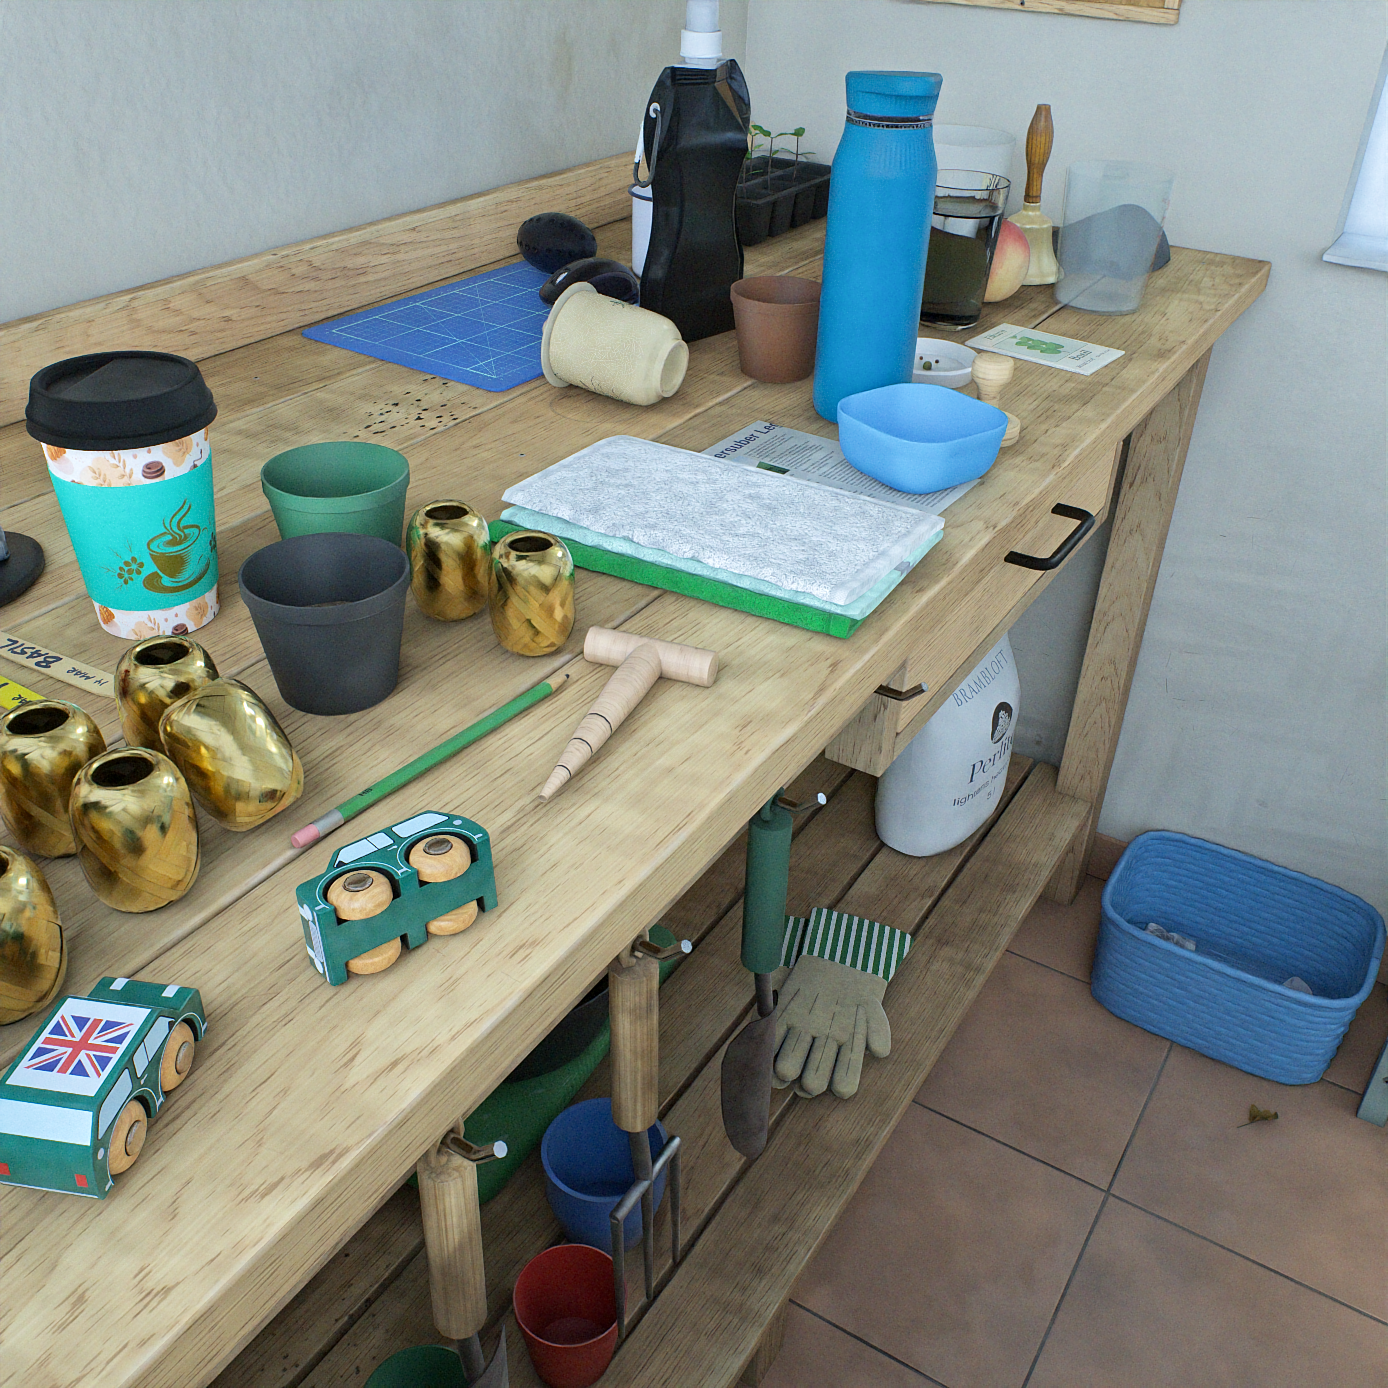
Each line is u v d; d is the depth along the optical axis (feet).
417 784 2.046
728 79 3.582
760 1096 2.783
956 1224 4.724
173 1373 1.316
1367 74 4.421
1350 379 4.847
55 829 1.819
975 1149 4.996
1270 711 5.550
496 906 1.804
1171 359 3.856
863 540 2.630
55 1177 1.378
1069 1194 4.844
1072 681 5.969
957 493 3.009
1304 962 5.760
